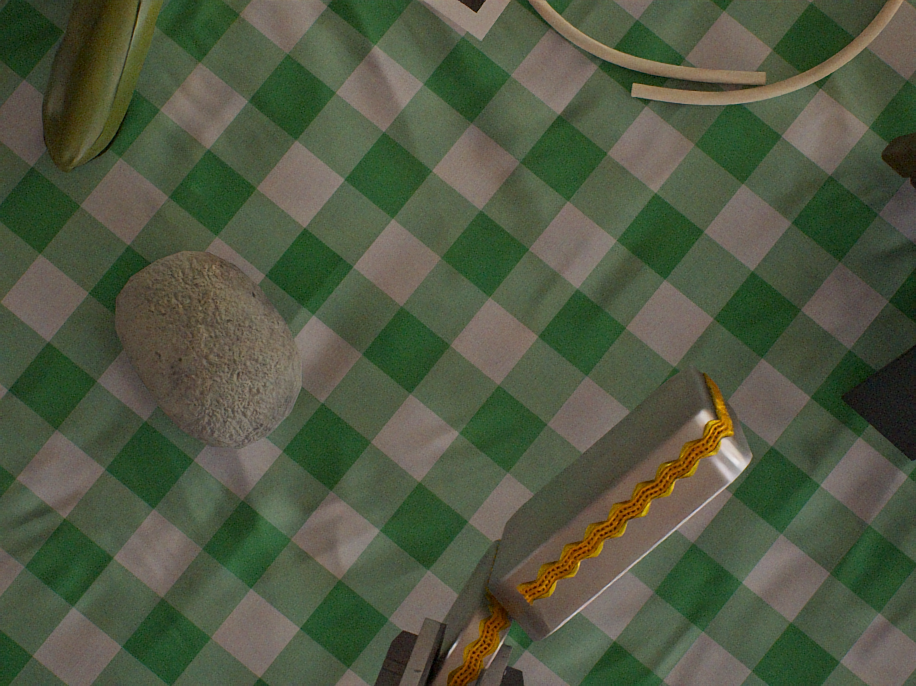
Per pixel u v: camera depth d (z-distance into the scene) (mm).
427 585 854
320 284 859
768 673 854
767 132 865
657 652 854
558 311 860
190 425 828
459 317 859
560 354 859
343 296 859
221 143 861
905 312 862
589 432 858
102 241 858
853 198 864
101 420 855
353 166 862
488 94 864
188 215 859
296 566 853
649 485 593
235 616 852
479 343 859
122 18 826
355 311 859
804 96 866
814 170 864
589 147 863
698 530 856
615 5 867
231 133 861
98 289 857
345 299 859
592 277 861
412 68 864
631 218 862
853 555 857
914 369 810
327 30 864
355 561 854
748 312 861
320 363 857
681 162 864
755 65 866
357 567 853
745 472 858
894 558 857
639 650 854
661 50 866
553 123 864
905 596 856
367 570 853
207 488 854
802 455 859
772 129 865
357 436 856
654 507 595
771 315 861
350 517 854
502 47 865
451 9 865
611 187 863
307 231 860
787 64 866
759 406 859
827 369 861
